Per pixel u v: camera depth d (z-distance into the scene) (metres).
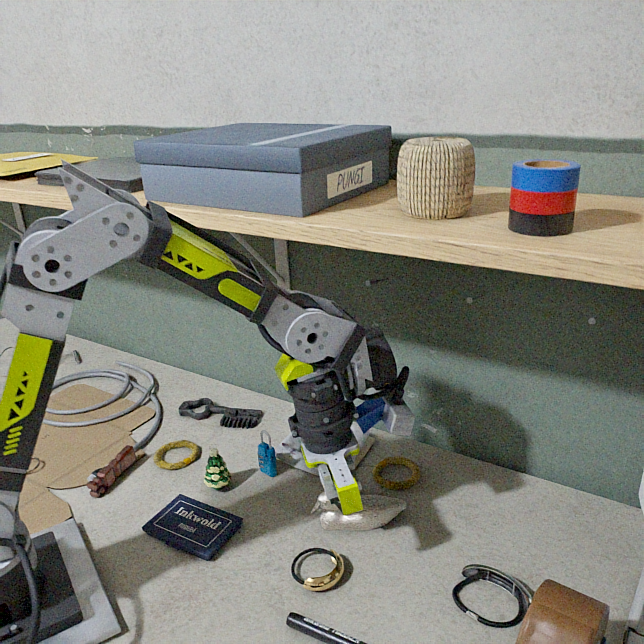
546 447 0.812
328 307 0.672
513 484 0.800
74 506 0.798
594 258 0.460
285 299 0.583
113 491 0.823
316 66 0.789
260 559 0.699
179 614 0.633
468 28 0.671
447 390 0.864
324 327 0.603
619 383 0.726
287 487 0.816
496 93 0.681
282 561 0.695
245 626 0.616
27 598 0.608
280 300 0.581
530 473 0.840
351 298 0.896
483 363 0.817
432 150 0.561
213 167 0.653
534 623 0.476
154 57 0.931
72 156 1.021
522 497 0.776
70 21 1.000
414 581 0.660
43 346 0.517
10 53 1.114
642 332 0.690
